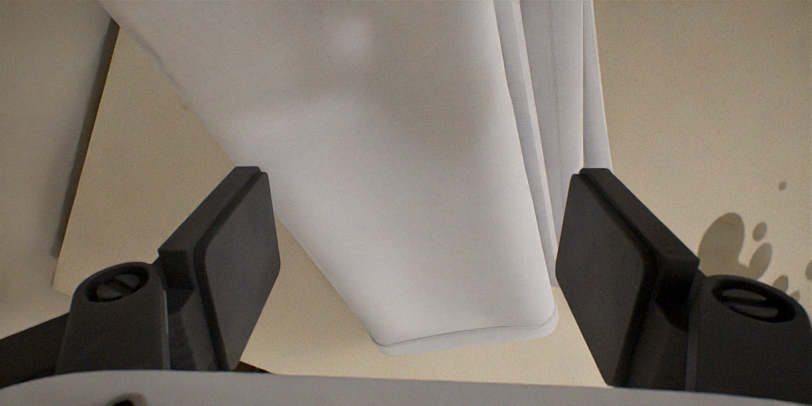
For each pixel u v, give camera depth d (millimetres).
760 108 243
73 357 56
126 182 280
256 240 102
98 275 72
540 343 264
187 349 76
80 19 268
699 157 248
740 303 65
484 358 268
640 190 252
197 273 77
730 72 243
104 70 300
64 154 291
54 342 66
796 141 243
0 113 239
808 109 241
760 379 51
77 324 62
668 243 72
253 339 281
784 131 243
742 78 242
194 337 77
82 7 266
